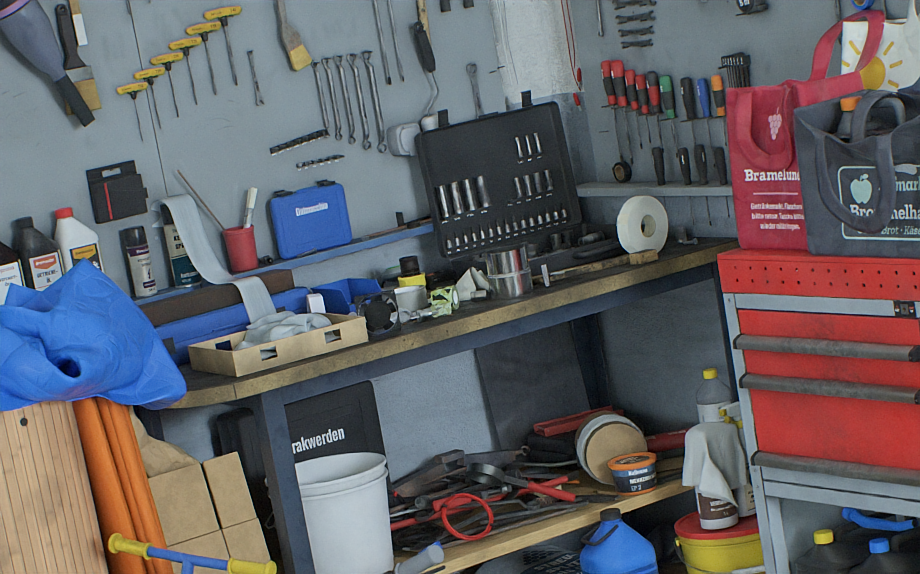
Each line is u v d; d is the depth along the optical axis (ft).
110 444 17.252
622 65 20.804
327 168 20.502
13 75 18.956
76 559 17.203
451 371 21.452
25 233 18.904
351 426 20.297
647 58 20.573
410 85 20.869
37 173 19.126
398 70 20.794
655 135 20.749
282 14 20.032
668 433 21.011
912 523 18.111
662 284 19.916
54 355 16.648
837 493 17.870
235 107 19.999
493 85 21.317
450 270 20.404
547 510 19.844
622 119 21.056
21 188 19.065
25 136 19.049
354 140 20.607
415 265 20.212
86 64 19.273
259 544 18.344
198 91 19.810
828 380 17.612
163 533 17.974
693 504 21.814
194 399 17.811
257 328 18.846
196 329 18.918
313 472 19.378
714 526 19.427
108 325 16.826
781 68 19.270
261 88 20.112
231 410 20.326
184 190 19.814
